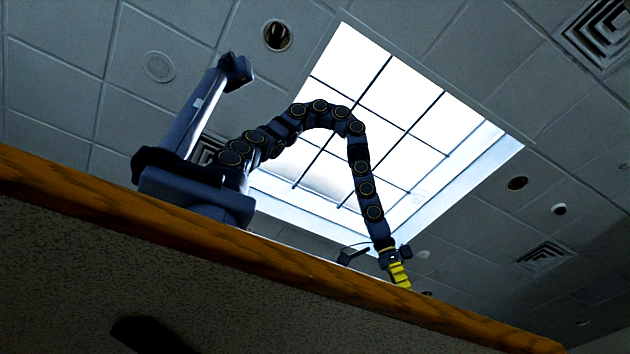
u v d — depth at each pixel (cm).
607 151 269.6
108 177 286.4
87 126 253.1
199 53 217.3
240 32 208.7
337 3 198.2
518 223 326.1
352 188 366.6
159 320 38.3
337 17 201.9
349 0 197.2
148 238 28.3
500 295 413.2
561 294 413.2
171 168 49.3
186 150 55.2
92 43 212.9
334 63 296.9
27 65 222.2
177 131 55.9
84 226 27.6
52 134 257.8
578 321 468.8
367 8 200.1
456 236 338.5
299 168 370.2
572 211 315.3
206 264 31.1
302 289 34.1
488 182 291.0
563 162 276.9
